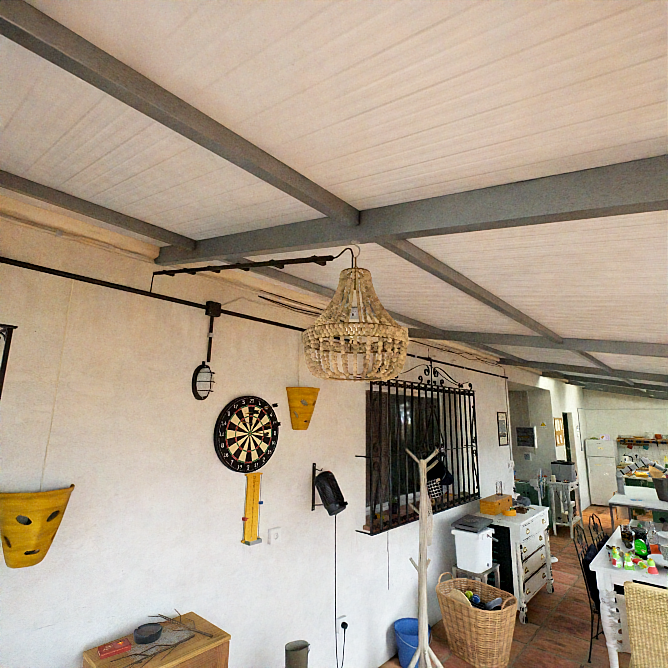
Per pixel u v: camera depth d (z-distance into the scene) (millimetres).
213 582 2186
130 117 898
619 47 534
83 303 1876
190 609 2075
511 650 3355
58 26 643
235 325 2499
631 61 553
